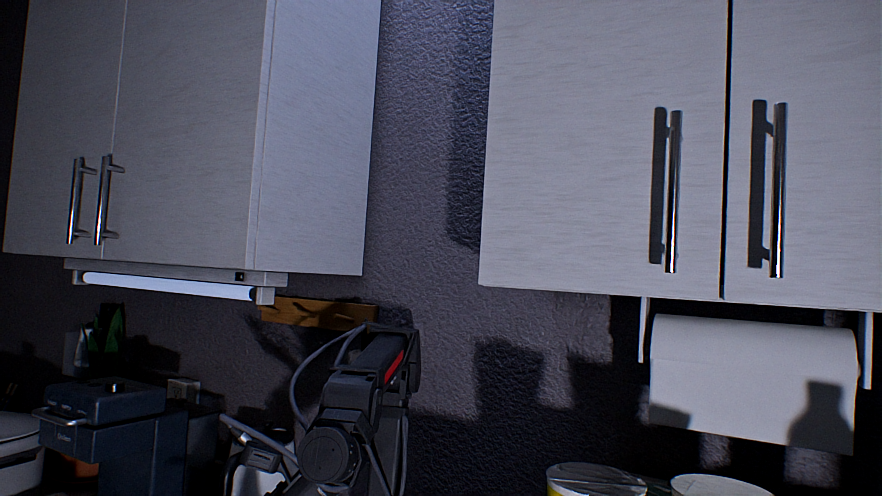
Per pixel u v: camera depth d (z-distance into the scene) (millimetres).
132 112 1068
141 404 1038
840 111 535
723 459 840
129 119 1071
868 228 518
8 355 1828
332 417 684
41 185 1206
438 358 1079
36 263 1786
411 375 947
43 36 1251
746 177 570
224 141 940
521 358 1001
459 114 1097
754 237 562
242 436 675
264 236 927
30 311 1783
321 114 1045
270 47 928
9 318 1842
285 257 973
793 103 554
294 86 979
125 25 1102
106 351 1346
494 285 693
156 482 1068
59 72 1206
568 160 659
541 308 991
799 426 654
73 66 1181
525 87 691
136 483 1078
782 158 518
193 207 964
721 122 584
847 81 534
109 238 1073
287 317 1244
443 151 1108
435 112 1123
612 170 634
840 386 638
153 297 1495
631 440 904
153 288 1174
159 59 1041
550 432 967
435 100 1125
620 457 910
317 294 1231
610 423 921
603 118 643
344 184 1114
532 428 982
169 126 1012
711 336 713
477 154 1072
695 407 708
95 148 1118
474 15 1098
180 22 1020
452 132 1102
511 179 691
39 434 1037
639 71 628
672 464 873
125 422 1021
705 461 851
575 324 960
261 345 1298
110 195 1082
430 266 1103
